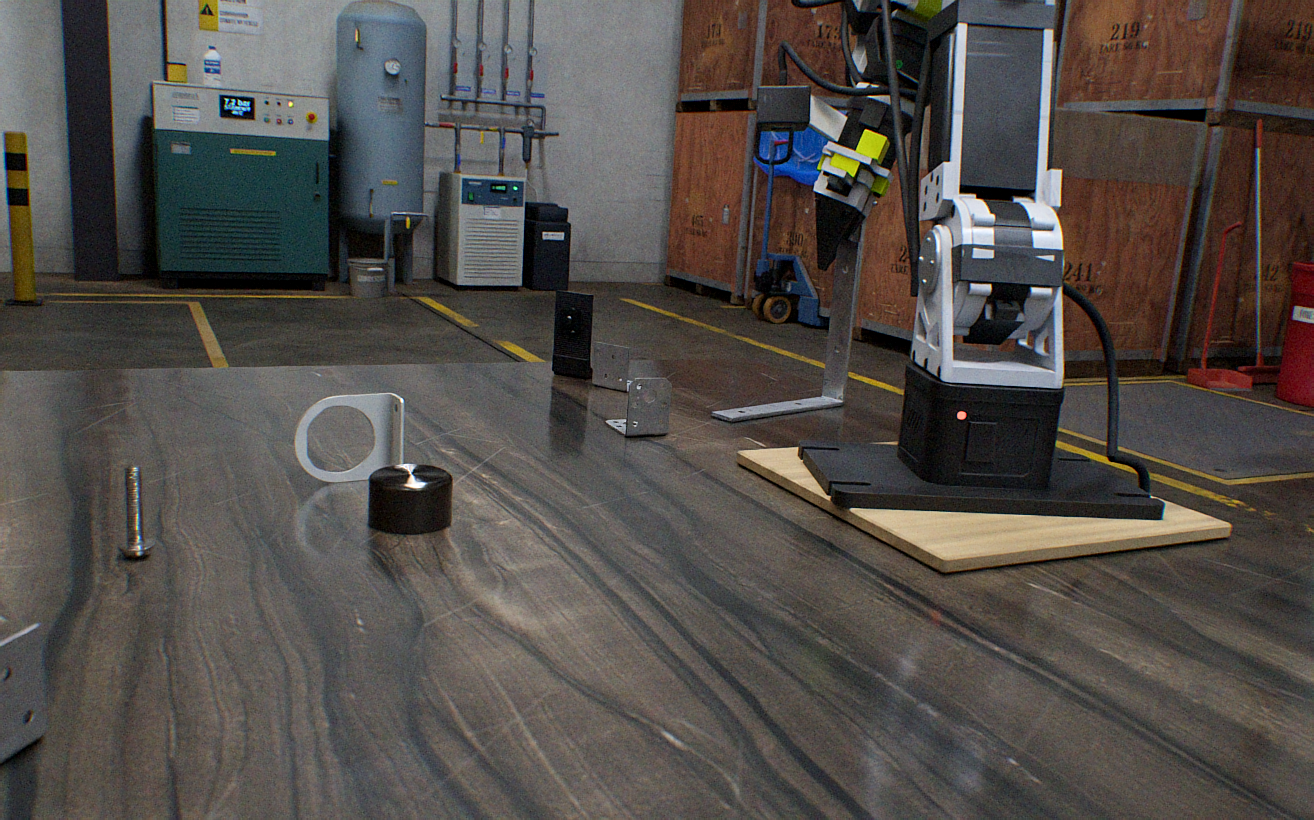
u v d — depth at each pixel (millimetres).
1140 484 817
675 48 8735
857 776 390
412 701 423
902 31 946
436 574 551
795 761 398
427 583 539
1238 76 5833
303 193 7005
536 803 361
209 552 560
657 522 654
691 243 8486
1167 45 6117
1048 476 707
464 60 8059
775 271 7095
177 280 6836
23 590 499
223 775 365
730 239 7931
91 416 808
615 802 365
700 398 1015
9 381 901
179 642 459
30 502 616
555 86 8394
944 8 736
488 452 783
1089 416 4811
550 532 624
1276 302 6372
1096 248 5654
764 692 449
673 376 1113
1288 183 6186
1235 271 6162
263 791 358
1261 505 3567
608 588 548
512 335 5952
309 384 964
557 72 8376
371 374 1024
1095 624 543
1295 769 416
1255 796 395
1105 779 400
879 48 963
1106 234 5661
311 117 6885
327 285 7533
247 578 530
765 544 628
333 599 512
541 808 359
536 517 648
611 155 8710
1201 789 397
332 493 668
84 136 6769
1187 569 633
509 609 514
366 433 812
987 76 720
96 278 6965
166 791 354
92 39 6672
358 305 6687
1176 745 428
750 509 691
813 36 7668
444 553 580
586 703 430
